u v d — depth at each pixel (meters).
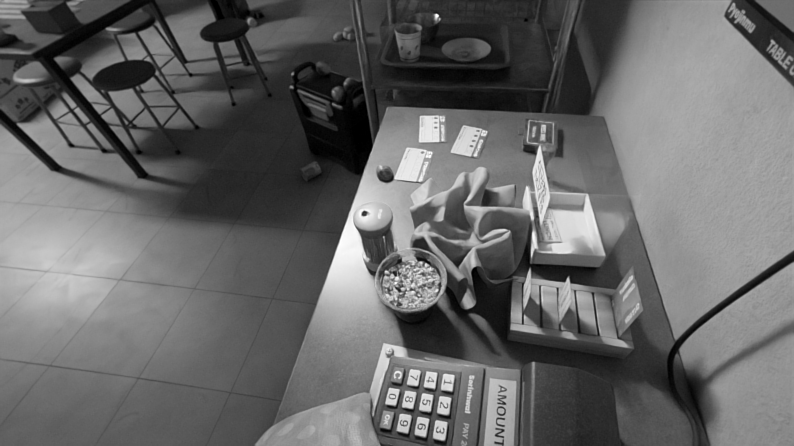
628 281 0.435
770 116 0.359
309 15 3.825
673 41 0.546
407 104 1.332
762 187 0.360
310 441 0.360
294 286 1.675
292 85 1.977
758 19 0.333
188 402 1.368
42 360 1.508
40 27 1.744
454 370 0.419
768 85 0.365
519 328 0.460
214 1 3.538
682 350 0.461
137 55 3.372
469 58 0.997
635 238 0.580
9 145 2.513
